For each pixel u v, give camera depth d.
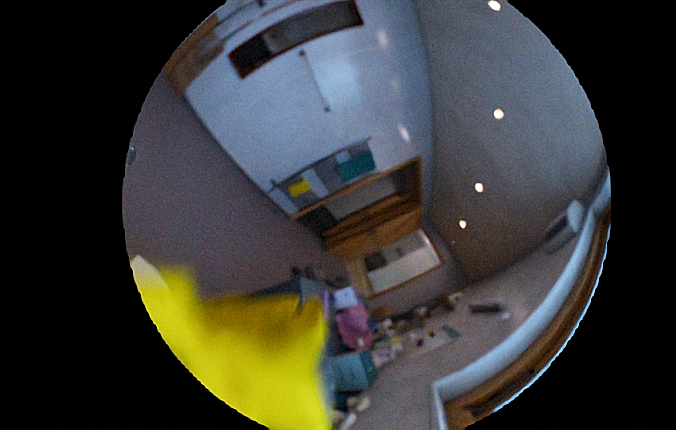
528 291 0.299
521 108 0.506
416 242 5.515
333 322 0.460
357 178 1.812
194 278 0.424
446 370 0.201
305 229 2.214
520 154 0.681
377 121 1.376
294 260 1.563
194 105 0.567
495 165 0.971
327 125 1.253
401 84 1.151
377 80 1.077
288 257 1.483
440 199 2.338
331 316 0.474
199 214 0.623
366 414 0.107
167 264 0.280
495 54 0.422
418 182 2.234
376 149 1.609
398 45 0.861
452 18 0.438
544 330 0.113
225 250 0.751
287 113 1.045
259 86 0.789
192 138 0.627
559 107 0.246
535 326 0.141
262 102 0.890
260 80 0.759
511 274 0.705
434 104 1.337
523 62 0.294
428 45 0.838
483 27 0.328
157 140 0.279
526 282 0.382
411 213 2.553
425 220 3.234
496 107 0.691
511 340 0.158
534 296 0.234
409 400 0.132
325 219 3.411
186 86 0.386
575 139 0.224
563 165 0.367
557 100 0.235
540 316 0.148
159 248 0.258
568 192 0.370
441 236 2.923
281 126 1.101
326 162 1.428
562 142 0.324
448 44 0.669
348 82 1.029
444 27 0.560
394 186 3.978
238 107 0.819
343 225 2.781
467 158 1.297
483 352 0.187
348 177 1.613
